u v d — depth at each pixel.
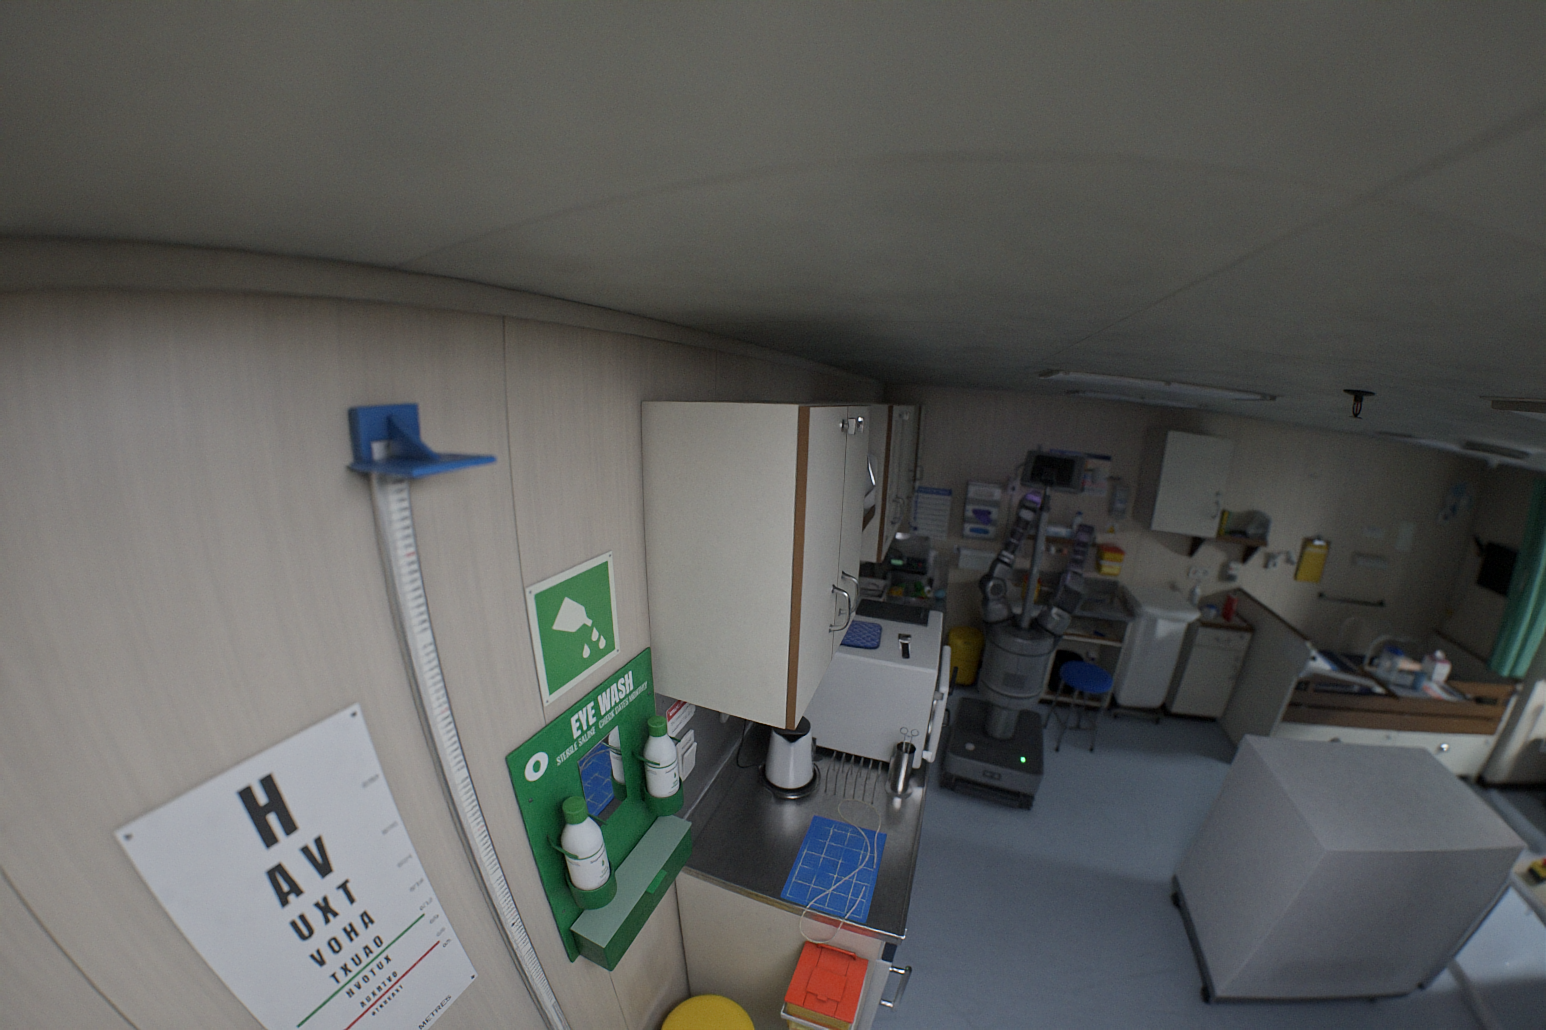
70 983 0.129
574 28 0.132
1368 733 1.986
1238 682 2.720
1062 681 2.889
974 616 3.736
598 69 0.158
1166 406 2.888
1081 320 0.618
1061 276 0.424
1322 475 2.534
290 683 0.357
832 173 0.262
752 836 1.252
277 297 0.312
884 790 1.431
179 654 0.264
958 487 3.565
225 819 0.284
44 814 0.151
